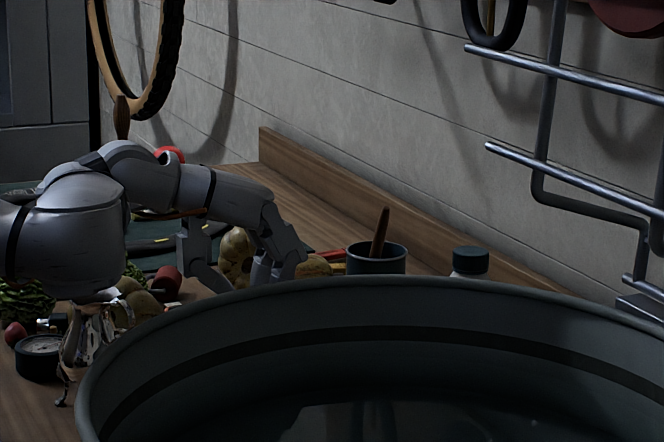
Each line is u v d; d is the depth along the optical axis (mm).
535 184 920
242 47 2217
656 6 807
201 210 1032
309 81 1948
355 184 1758
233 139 2307
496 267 1421
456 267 1218
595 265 1290
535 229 1389
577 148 1301
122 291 1208
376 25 1712
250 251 1415
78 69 3209
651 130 1187
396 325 1059
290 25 2000
